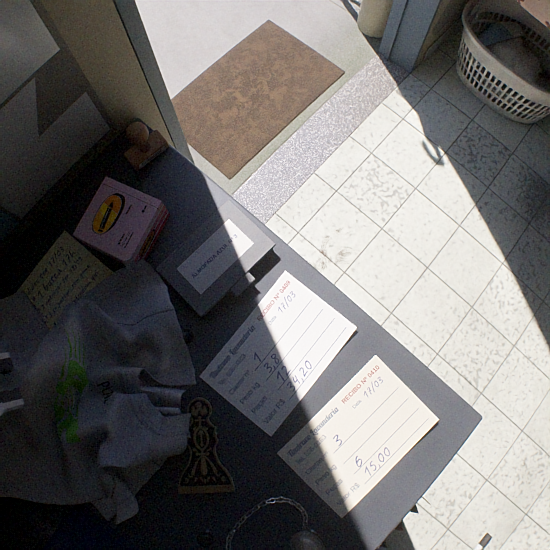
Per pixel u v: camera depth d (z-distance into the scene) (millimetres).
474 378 1304
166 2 1678
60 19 348
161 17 1657
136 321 459
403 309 1361
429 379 460
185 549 421
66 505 432
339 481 436
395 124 1515
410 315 1356
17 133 396
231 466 443
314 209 1443
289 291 481
